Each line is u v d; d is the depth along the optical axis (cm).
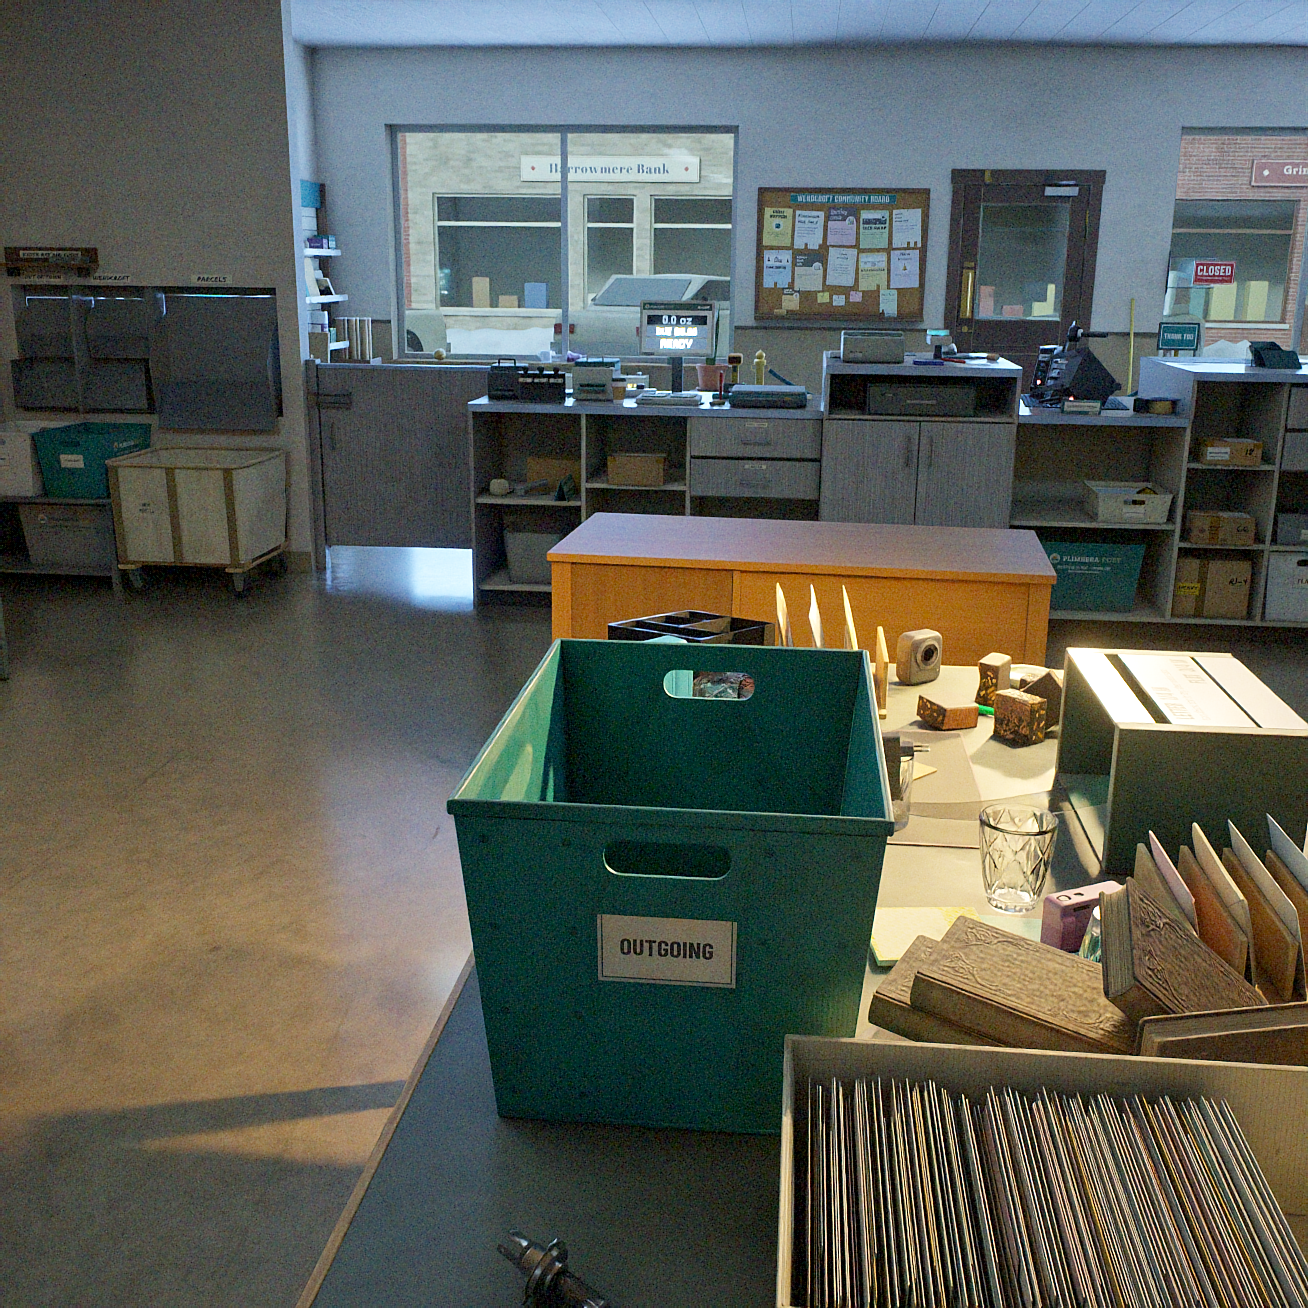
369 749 438.3
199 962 304.6
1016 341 1077.8
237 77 628.7
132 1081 260.4
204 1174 234.3
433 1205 104.7
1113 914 117.2
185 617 595.9
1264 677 527.9
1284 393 545.0
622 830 105.3
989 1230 87.7
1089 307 1064.3
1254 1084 102.6
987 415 568.9
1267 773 158.3
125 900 333.5
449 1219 103.2
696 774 151.8
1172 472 570.5
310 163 1081.2
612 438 647.0
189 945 312.1
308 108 1072.5
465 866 107.7
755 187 1067.7
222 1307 204.6
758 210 1069.5
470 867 107.7
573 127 1086.7
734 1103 112.7
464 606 620.9
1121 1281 83.3
